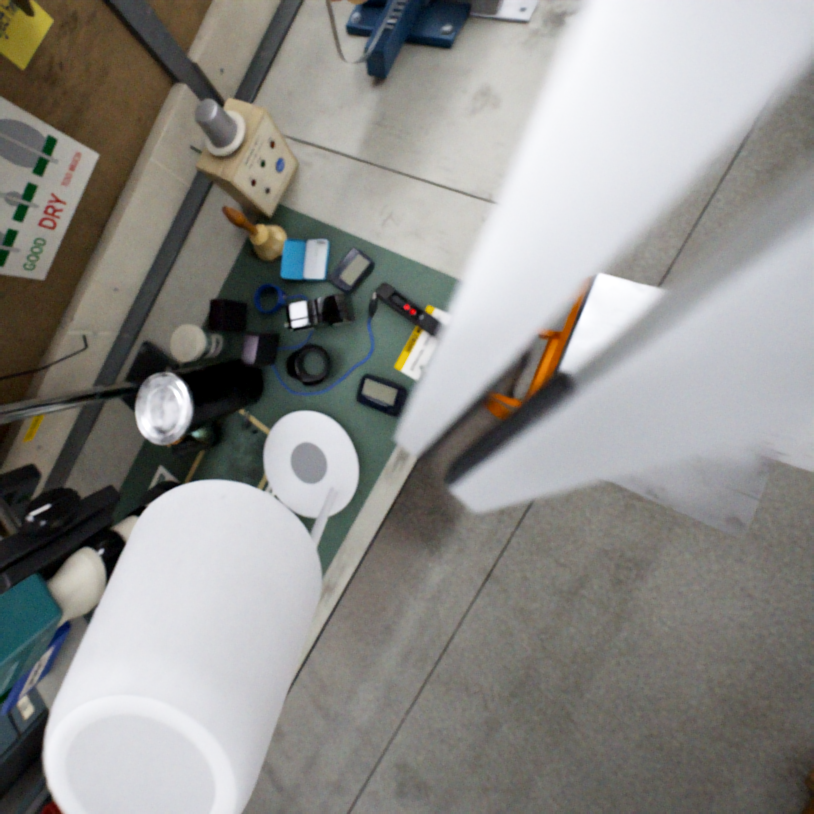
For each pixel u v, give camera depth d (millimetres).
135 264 626
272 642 179
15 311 505
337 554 465
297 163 567
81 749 147
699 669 916
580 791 970
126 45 466
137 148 552
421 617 1174
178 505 227
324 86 576
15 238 458
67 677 159
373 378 460
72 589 262
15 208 442
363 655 1226
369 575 1254
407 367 461
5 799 1353
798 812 824
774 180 991
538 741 1018
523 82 458
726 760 877
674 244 1056
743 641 894
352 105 551
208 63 559
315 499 467
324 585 466
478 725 1076
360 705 1208
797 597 870
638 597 979
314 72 588
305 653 463
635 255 1089
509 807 1022
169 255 650
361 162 532
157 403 368
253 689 159
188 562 188
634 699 954
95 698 143
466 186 467
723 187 1031
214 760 141
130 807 149
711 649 913
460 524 1168
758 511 915
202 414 374
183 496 234
